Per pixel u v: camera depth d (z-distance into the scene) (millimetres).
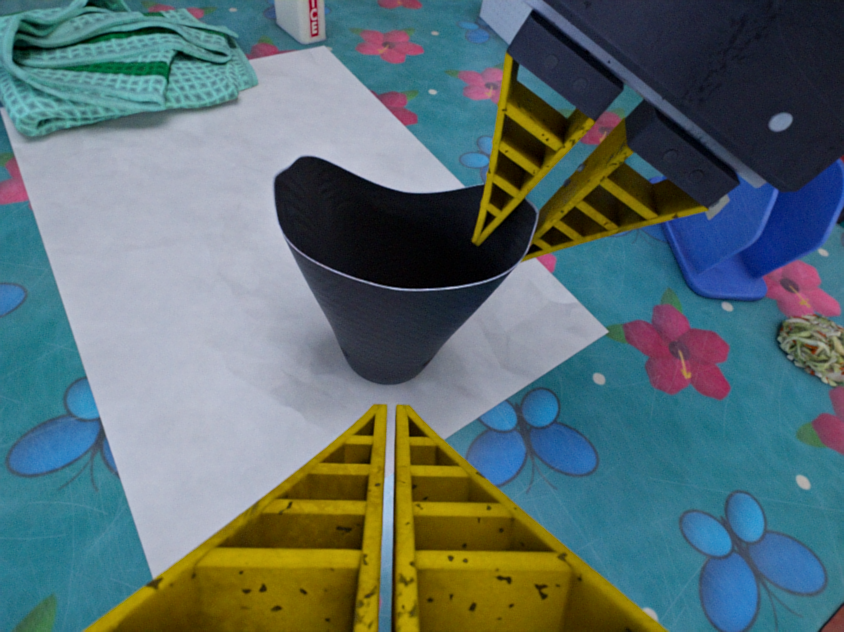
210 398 256
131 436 240
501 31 549
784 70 126
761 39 123
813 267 381
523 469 255
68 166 345
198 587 72
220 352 273
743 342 326
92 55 377
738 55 127
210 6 512
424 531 86
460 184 388
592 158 183
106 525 216
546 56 146
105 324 274
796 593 235
